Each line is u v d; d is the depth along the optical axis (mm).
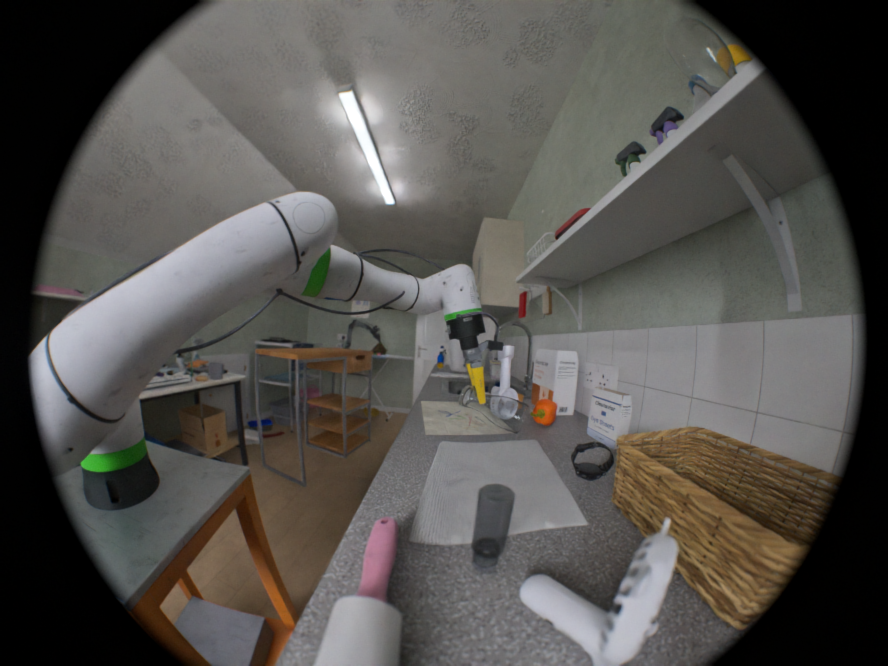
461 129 1104
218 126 724
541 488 337
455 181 1644
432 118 1025
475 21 448
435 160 1405
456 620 123
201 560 511
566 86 696
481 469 403
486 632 110
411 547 212
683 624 61
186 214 991
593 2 259
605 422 508
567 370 764
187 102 464
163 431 1084
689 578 100
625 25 254
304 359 1473
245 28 285
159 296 133
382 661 63
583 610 101
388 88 805
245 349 2182
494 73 704
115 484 122
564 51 515
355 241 2910
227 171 1022
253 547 331
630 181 269
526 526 249
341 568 165
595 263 632
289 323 3035
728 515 87
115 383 97
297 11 305
